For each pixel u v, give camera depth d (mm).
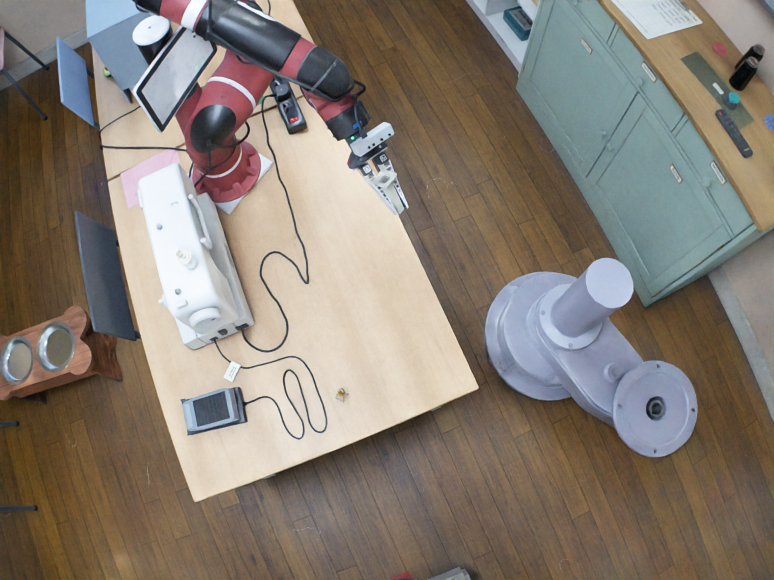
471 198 2290
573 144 2193
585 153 2130
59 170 2390
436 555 1868
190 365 1347
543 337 1659
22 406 2035
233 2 839
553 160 2344
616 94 1740
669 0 1526
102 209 2312
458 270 2195
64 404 2041
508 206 2277
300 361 1348
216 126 1147
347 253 1431
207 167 1333
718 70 1437
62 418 2023
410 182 2315
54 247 2261
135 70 1482
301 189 1489
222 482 1258
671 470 1933
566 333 1604
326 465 1975
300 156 1521
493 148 2363
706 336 2094
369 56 2532
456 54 2531
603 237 2232
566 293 1502
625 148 1837
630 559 1833
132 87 1583
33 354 1763
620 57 1607
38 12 2304
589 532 1875
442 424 2016
